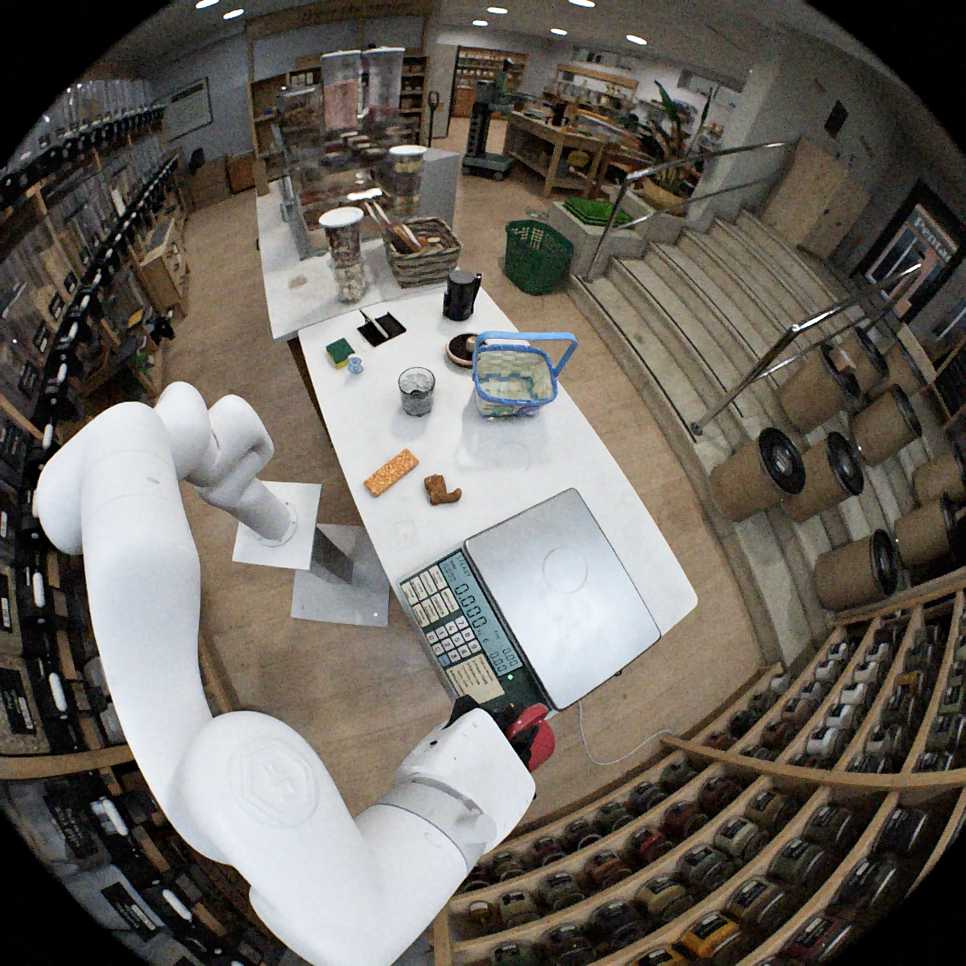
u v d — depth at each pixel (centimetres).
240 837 6.4
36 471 39.6
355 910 6.5
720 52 103.1
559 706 48.2
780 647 135.7
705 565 167.1
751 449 135.5
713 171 154.7
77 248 52.3
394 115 70.5
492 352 77.8
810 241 159.0
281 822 7.9
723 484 153.1
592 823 97.3
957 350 93.1
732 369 182.8
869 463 125.8
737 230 185.7
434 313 95.1
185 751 8.1
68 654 36.3
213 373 171.9
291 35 113.5
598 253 198.4
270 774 9.1
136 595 12.9
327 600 135.6
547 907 61.7
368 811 14.1
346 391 80.6
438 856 11.6
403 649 133.9
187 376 168.8
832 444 115.9
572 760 122.6
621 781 119.3
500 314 98.4
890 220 128.6
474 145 291.7
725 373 179.3
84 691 31.3
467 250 246.7
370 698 123.7
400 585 60.6
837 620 120.9
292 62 157.4
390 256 93.7
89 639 65.0
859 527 130.9
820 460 120.2
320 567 104.0
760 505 138.4
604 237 186.3
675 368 197.5
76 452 13.5
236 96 164.9
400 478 73.8
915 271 66.2
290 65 160.7
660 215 185.9
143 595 13.3
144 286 139.9
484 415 81.1
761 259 169.3
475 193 303.7
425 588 59.2
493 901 62.3
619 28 157.0
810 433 149.8
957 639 36.5
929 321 141.8
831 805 38.4
